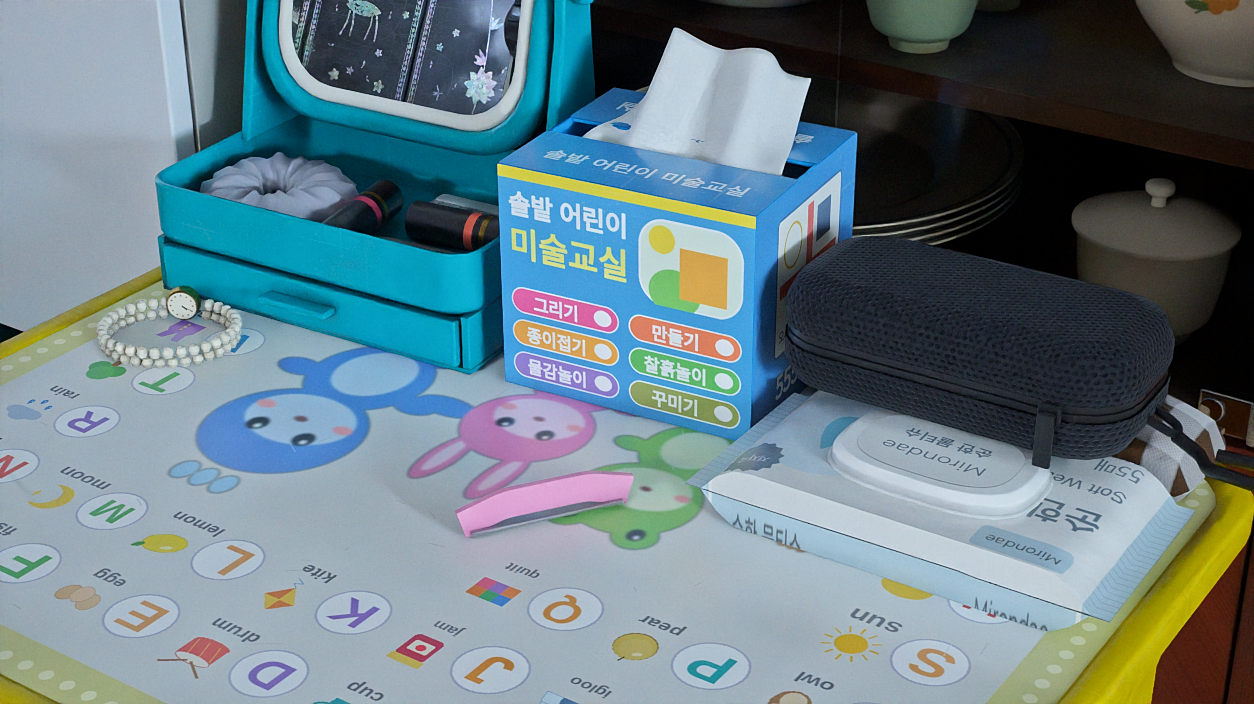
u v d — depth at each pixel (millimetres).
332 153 1206
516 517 921
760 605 865
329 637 846
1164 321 901
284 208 1099
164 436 994
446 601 869
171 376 1048
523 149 1000
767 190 954
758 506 906
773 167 982
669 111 1011
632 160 987
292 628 852
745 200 944
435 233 1092
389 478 958
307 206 1102
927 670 824
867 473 891
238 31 1196
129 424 1004
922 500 879
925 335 897
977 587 857
